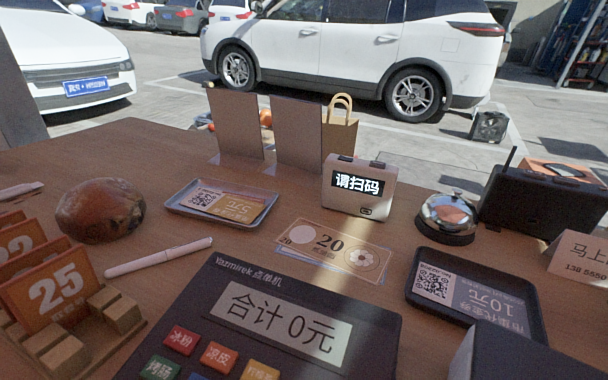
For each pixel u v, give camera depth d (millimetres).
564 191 398
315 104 482
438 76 3595
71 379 238
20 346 247
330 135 1592
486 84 3417
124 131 709
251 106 532
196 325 259
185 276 343
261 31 4143
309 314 265
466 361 215
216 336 252
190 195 480
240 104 536
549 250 404
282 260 374
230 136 592
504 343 212
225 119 569
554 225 421
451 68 3423
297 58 4127
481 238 434
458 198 423
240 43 4342
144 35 11677
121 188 403
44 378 246
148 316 296
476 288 346
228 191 500
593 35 7209
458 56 3344
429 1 3492
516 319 313
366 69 3824
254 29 4173
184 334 248
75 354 235
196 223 427
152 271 346
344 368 232
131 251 372
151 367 229
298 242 403
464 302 328
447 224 406
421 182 2517
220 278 296
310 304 275
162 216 436
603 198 384
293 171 581
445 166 2819
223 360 232
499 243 427
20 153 580
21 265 245
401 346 285
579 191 393
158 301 312
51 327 250
